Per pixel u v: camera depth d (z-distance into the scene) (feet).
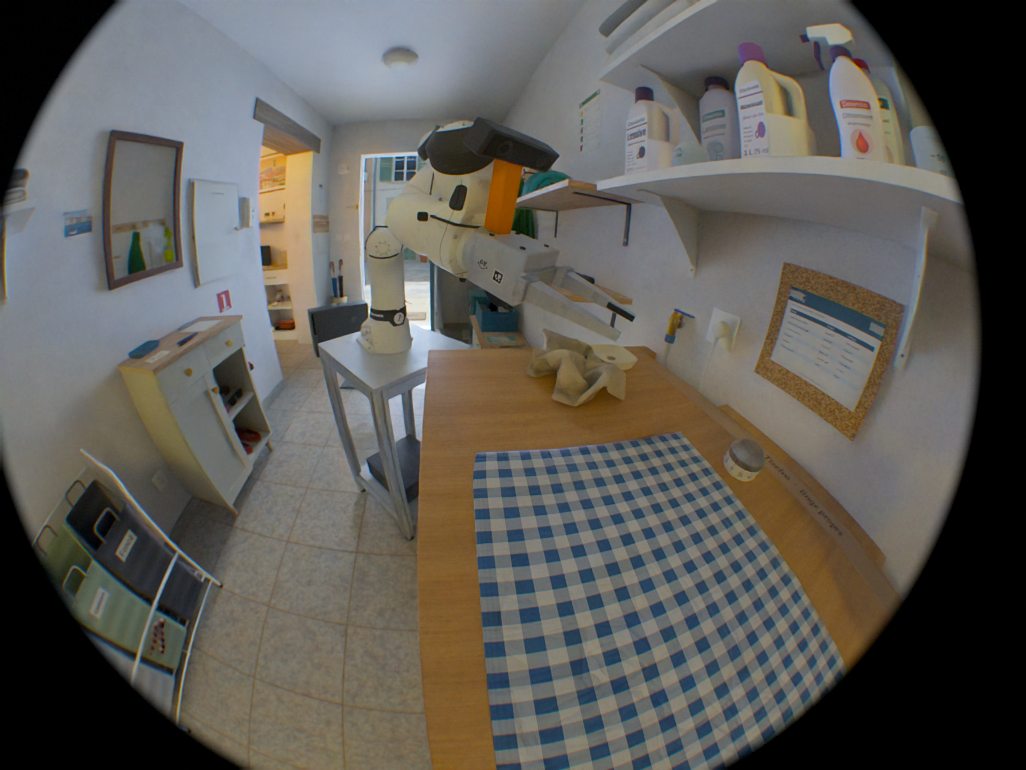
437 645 0.419
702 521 0.720
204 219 2.987
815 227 0.736
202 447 2.259
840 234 0.573
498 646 0.419
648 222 2.356
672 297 2.135
